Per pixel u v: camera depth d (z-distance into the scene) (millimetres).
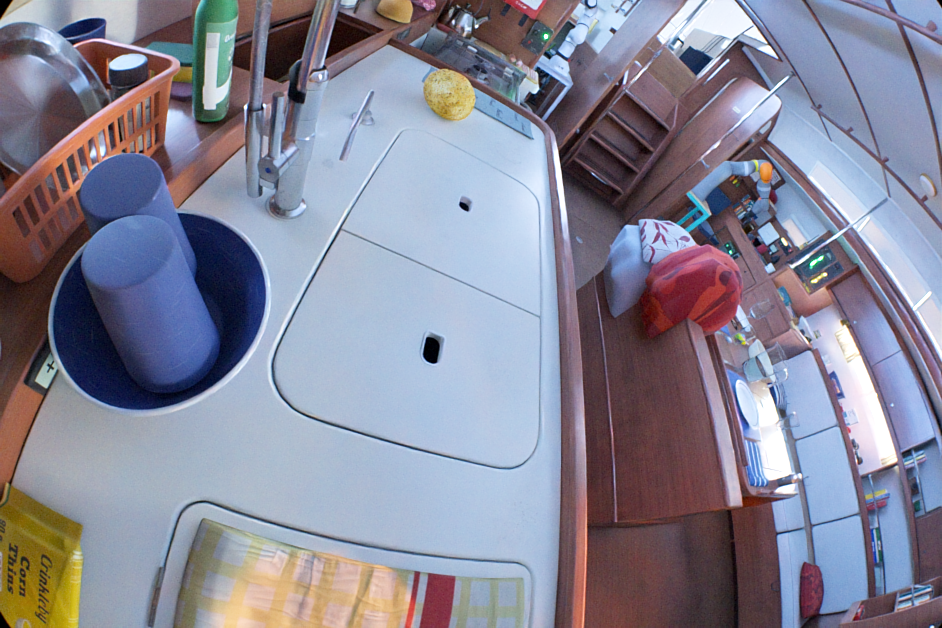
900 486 1204
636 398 1159
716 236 3556
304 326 305
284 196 327
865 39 604
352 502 249
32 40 93
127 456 174
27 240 130
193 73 261
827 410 1786
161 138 259
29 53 100
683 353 1045
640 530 1460
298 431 256
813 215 2664
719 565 1598
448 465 306
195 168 288
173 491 183
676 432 953
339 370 302
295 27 592
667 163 2961
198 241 237
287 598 183
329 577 206
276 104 209
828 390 1863
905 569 839
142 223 129
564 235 590
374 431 290
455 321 399
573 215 2739
